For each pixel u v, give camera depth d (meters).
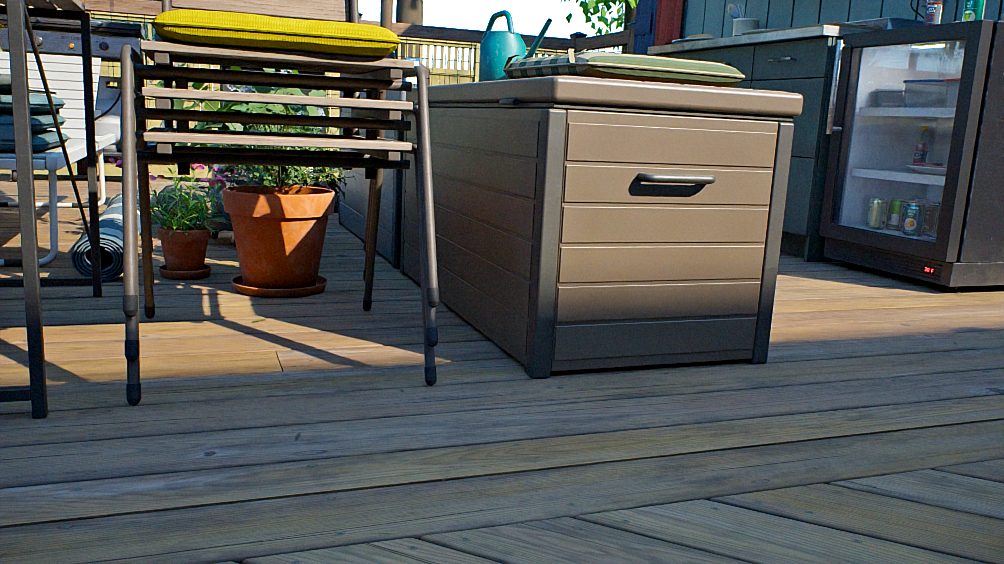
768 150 1.713
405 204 2.562
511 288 1.723
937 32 2.718
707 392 1.613
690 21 5.070
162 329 1.856
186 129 1.478
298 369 1.620
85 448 1.200
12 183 4.802
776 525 1.072
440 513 1.058
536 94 1.586
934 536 1.062
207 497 1.069
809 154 3.253
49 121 2.451
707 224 1.697
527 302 1.642
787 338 2.060
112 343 1.728
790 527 1.068
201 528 0.989
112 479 1.105
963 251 2.726
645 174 1.597
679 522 1.067
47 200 4.083
